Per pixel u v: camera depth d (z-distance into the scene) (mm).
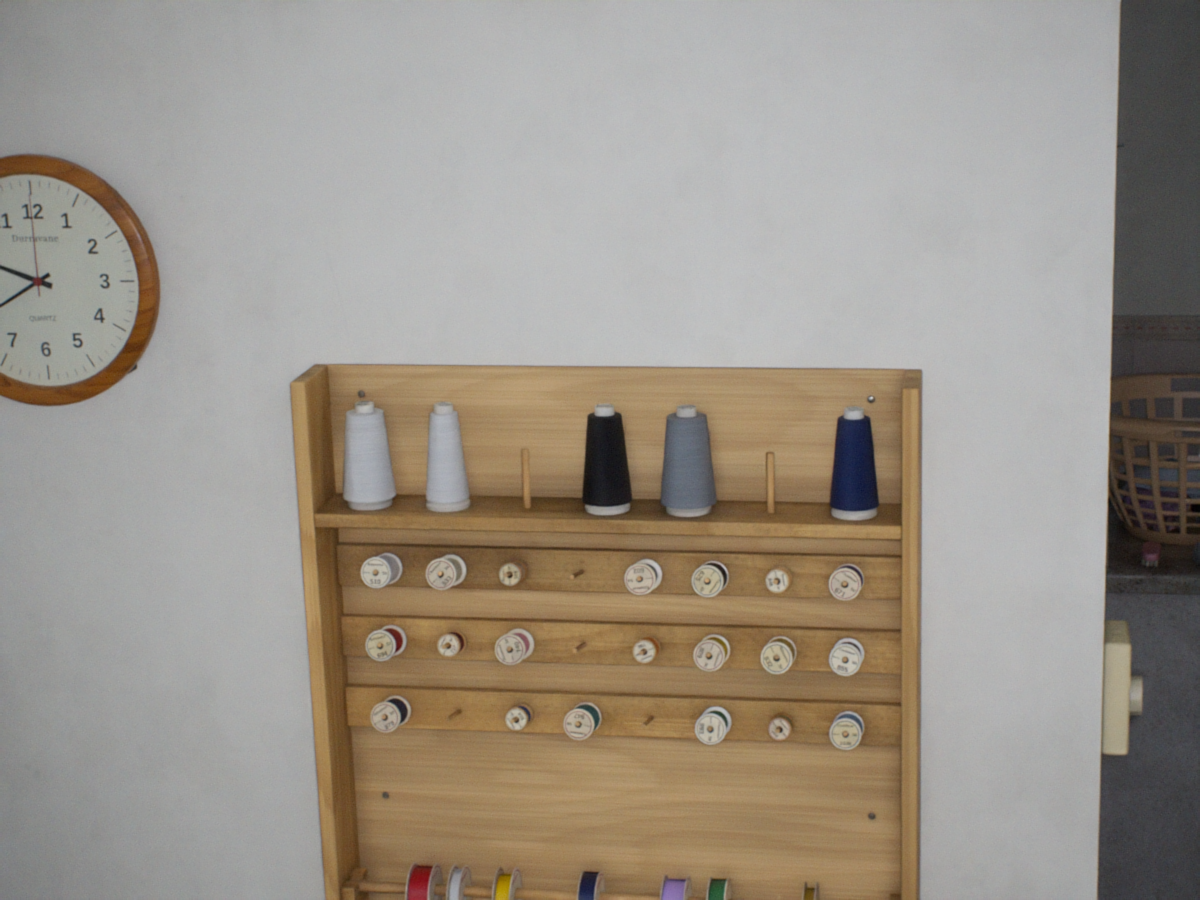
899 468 2252
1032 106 2146
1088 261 2174
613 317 2270
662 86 2202
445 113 2246
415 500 2325
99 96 2304
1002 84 2145
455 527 2266
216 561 2415
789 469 2272
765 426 2265
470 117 2243
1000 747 2316
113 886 2540
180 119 2295
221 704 2458
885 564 2267
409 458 2339
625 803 2397
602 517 2245
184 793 2494
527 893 2390
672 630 2325
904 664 2221
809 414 2254
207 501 2399
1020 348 2207
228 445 2378
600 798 2401
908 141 2174
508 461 2321
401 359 2320
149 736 2483
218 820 2495
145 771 2495
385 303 2308
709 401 2268
